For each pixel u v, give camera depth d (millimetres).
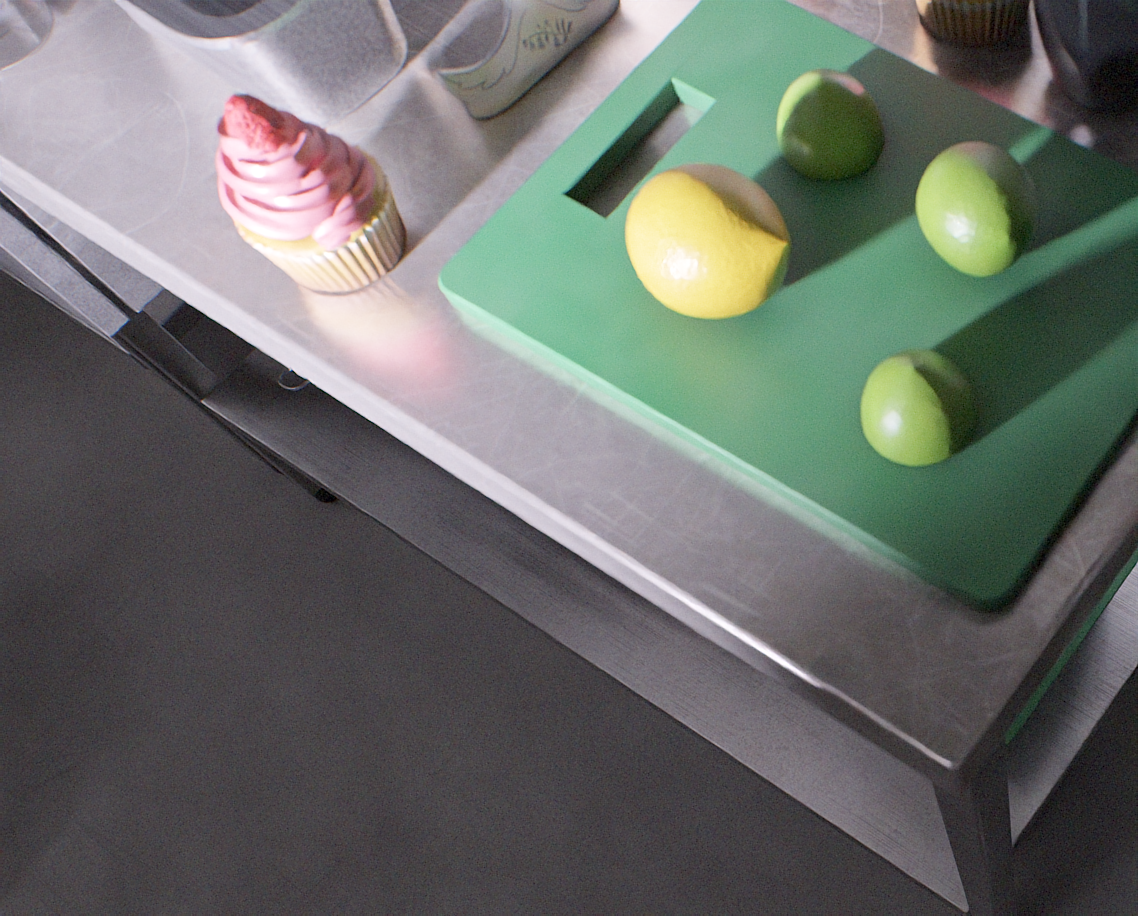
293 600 1454
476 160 517
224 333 1583
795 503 456
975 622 442
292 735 1397
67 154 523
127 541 1484
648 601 1178
